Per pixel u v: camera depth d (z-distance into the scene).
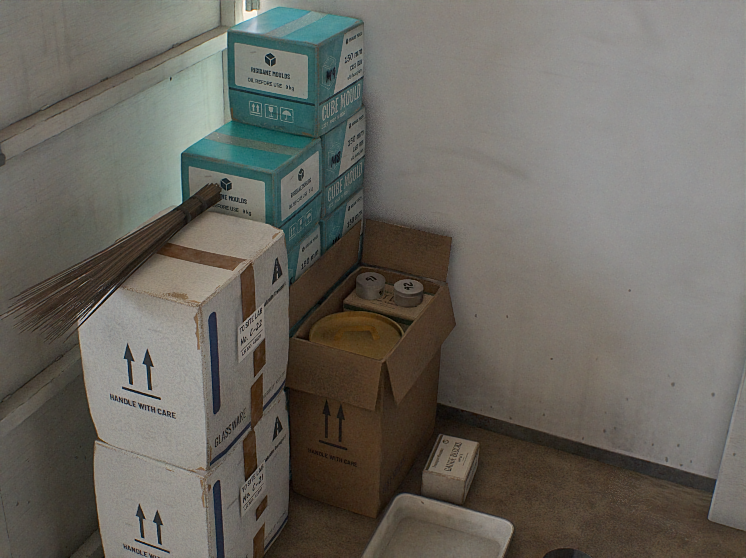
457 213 2.466
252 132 2.249
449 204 2.464
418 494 2.477
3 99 1.833
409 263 2.513
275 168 2.084
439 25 2.286
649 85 2.158
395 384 2.225
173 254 1.940
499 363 2.598
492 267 2.490
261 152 2.155
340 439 2.329
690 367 2.394
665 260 2.308
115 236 2.234
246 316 1.940
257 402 2.071
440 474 2.426
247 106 2.257
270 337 2.064
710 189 2.200
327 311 2.428
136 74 2.115
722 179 2.180
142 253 1.883
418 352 2.329
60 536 2.291
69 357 2.147
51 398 2.152
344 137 2.348
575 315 2.456
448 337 2.626
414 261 2.506
